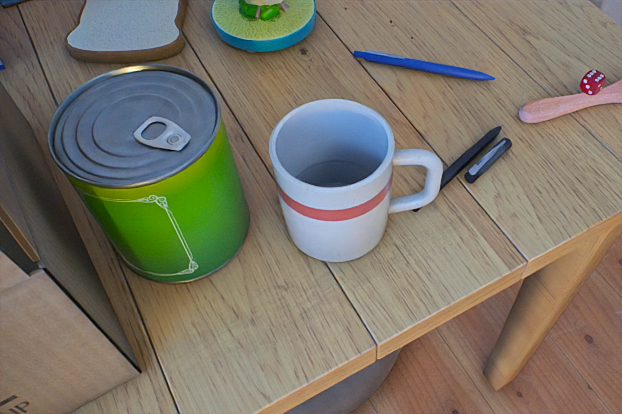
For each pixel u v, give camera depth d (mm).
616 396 1129
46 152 492
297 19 570
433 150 505
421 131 515
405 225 458
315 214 379
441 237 452
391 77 554
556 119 527
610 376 1151
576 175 490
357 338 403
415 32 592
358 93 541
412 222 460
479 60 570
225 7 579
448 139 510
